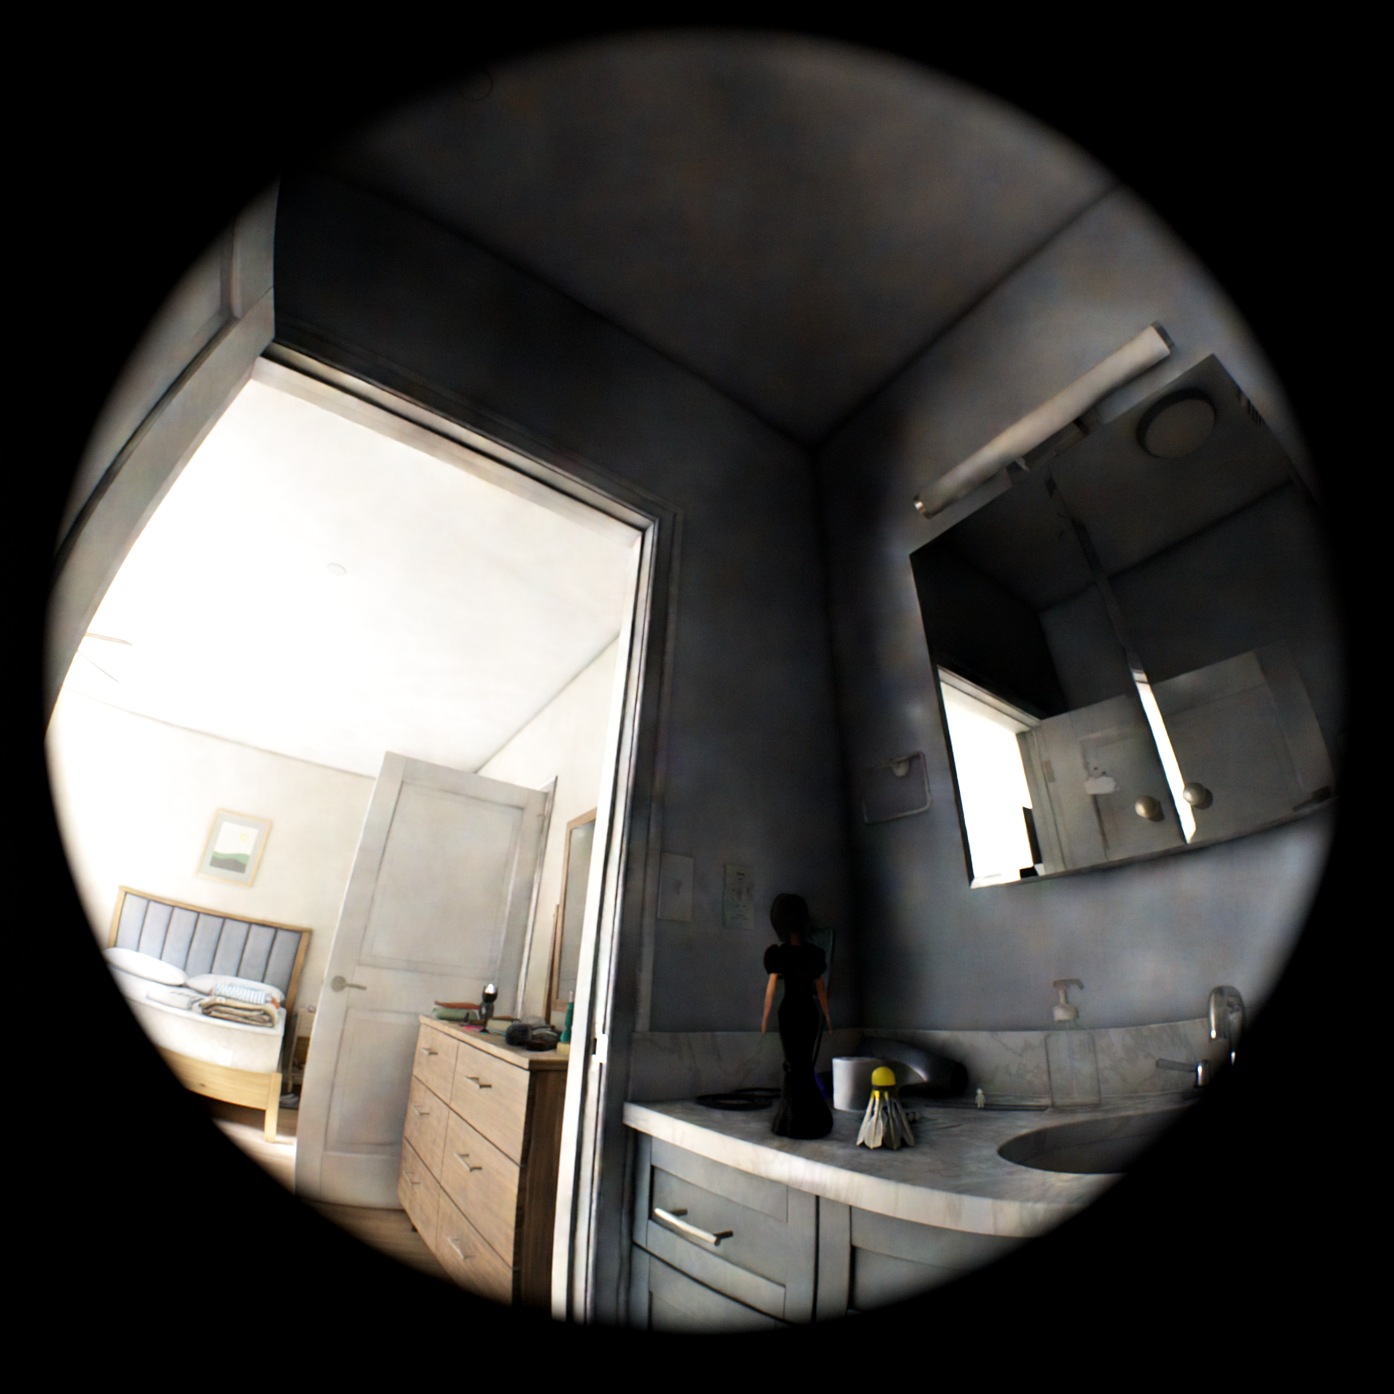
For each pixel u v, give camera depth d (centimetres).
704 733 120.1
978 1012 94.8
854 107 111.7
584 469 129.2
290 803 489.4
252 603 292.2
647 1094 82.0
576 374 143.2
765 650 142.5
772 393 181.8
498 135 118.7
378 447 203.3
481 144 120.3
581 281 152.1
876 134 116.7
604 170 127.0
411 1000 241.0
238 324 80.2
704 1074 88.3
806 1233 50.8
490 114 114.0
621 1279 68.1
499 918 280.8
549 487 127.7
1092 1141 58.0
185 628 316.0
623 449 141.8
